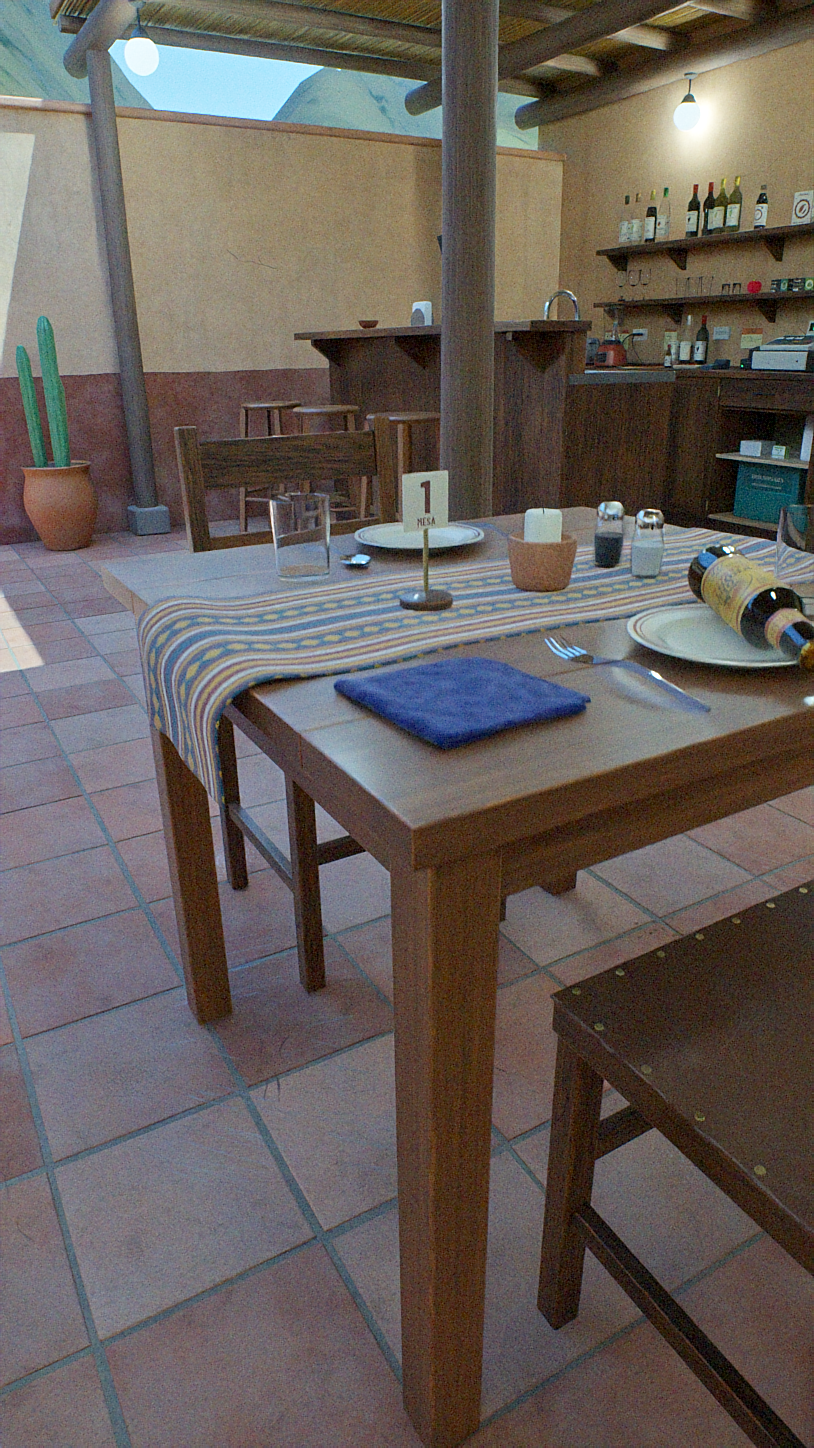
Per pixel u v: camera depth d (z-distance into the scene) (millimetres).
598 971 1566
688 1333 783
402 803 564
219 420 5575
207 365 5428
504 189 6001
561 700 699
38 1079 1344
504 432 3957
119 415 5271
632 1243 1081
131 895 1805
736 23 4775
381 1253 1076
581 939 1652
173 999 1514
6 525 5162
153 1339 978
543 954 1613
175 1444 878
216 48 4964
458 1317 795
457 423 2271
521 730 668
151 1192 1158
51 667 3129
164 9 4580
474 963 645
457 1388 838
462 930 627
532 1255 1069
